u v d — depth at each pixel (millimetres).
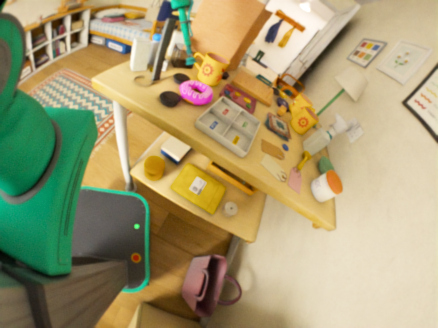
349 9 665
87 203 625
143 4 1596
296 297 409
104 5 1256
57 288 78
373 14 517
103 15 1160
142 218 741
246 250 920
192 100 407
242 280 749
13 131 57
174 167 907
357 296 230
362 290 230
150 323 435
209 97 427
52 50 899
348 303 238
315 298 344
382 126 419
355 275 282
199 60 607
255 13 383
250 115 488
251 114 535
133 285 547
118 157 1077
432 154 177
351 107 661
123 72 378
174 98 382
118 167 1043
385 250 239
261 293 566
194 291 655
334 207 502
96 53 1504
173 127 364
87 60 1365
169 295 776
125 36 1412
